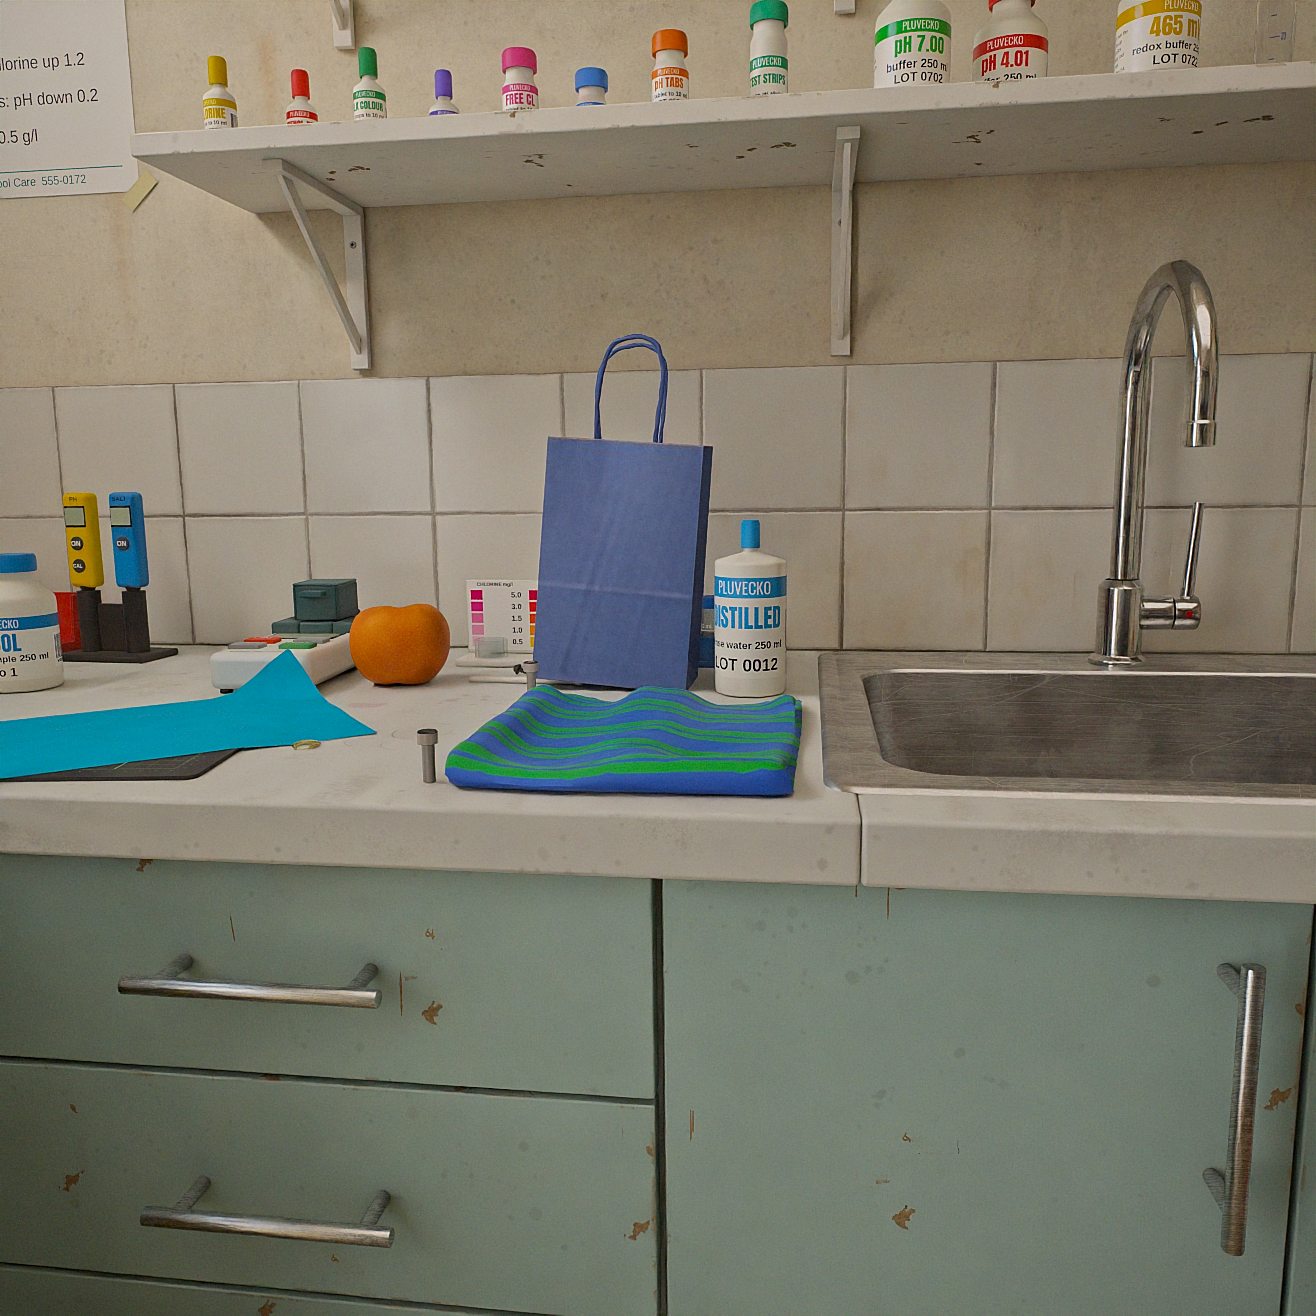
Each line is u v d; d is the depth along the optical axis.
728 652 0.937
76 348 1.258
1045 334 1.110
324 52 1.167
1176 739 1.024
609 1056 0.690
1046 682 1.036
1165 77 0.864
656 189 1.125
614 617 0.966
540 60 1.138
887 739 1.055
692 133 0.944
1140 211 1.081
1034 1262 0.672
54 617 1.024
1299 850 0.573
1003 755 1.048
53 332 1.259
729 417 1.160
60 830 0.675
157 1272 0.764
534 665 0.933
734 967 0.669
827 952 0.659
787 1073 0.675
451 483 1.214
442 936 0.693
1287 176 1.058
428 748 0.682
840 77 1.100
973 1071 0.658
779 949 0.663
